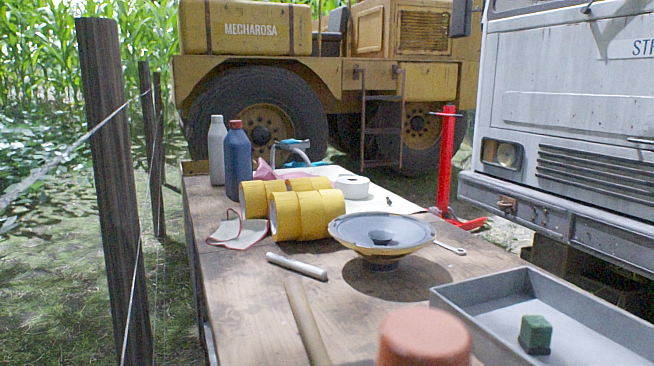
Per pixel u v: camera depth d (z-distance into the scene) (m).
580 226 1.917
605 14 1.794
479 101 2.558
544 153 2.127
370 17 4.396
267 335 0.588
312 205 0.886
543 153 2.133
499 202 2.319
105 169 0.897
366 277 0.759
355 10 4.736
